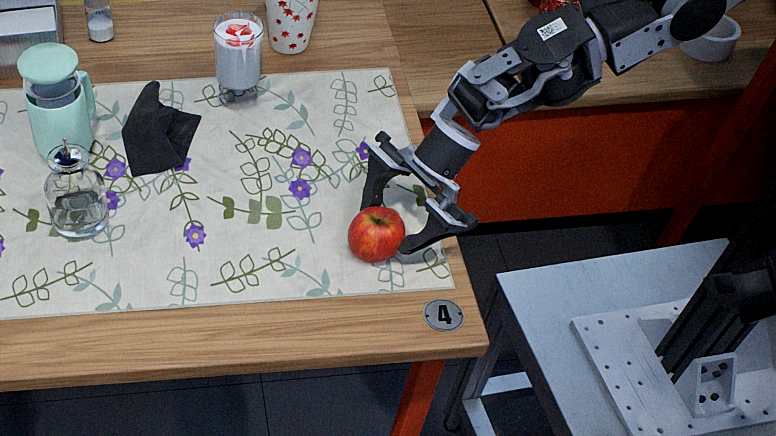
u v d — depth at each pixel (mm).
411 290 1048
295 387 1829
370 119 1230
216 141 1204
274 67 1301
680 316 1229
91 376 985
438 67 1753
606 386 1271
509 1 1886
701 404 1241
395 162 1049
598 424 1242
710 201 2019
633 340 1316
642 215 2082
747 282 716
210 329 1016
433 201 1002
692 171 1929
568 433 1243
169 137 1207
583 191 1945
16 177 1163
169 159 1164
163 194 1144
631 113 1769
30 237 1099
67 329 1016
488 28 1829
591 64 946
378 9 1387
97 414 1792
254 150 1193
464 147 982
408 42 1801
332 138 1207
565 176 1899
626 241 2069
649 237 2076
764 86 1596
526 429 1769
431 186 1020
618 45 907
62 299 1041
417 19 1848
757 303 712
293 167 1173
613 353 1303
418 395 1144
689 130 1825
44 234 1102
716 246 1440
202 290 1048
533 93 926
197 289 1049
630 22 897
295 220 1116
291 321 1022
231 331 1014
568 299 1376
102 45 1333
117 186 1152
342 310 1032
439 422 1779
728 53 1756
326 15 1377
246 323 1021
